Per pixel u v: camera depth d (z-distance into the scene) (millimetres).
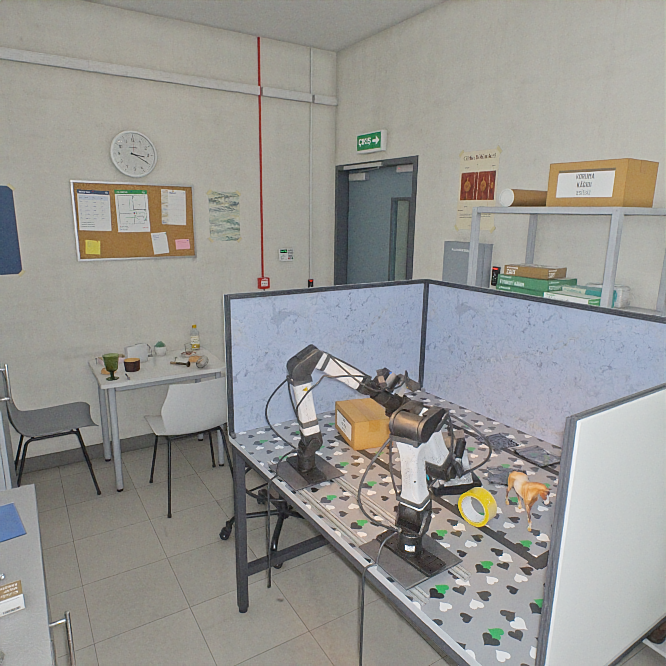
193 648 2131
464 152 3083
